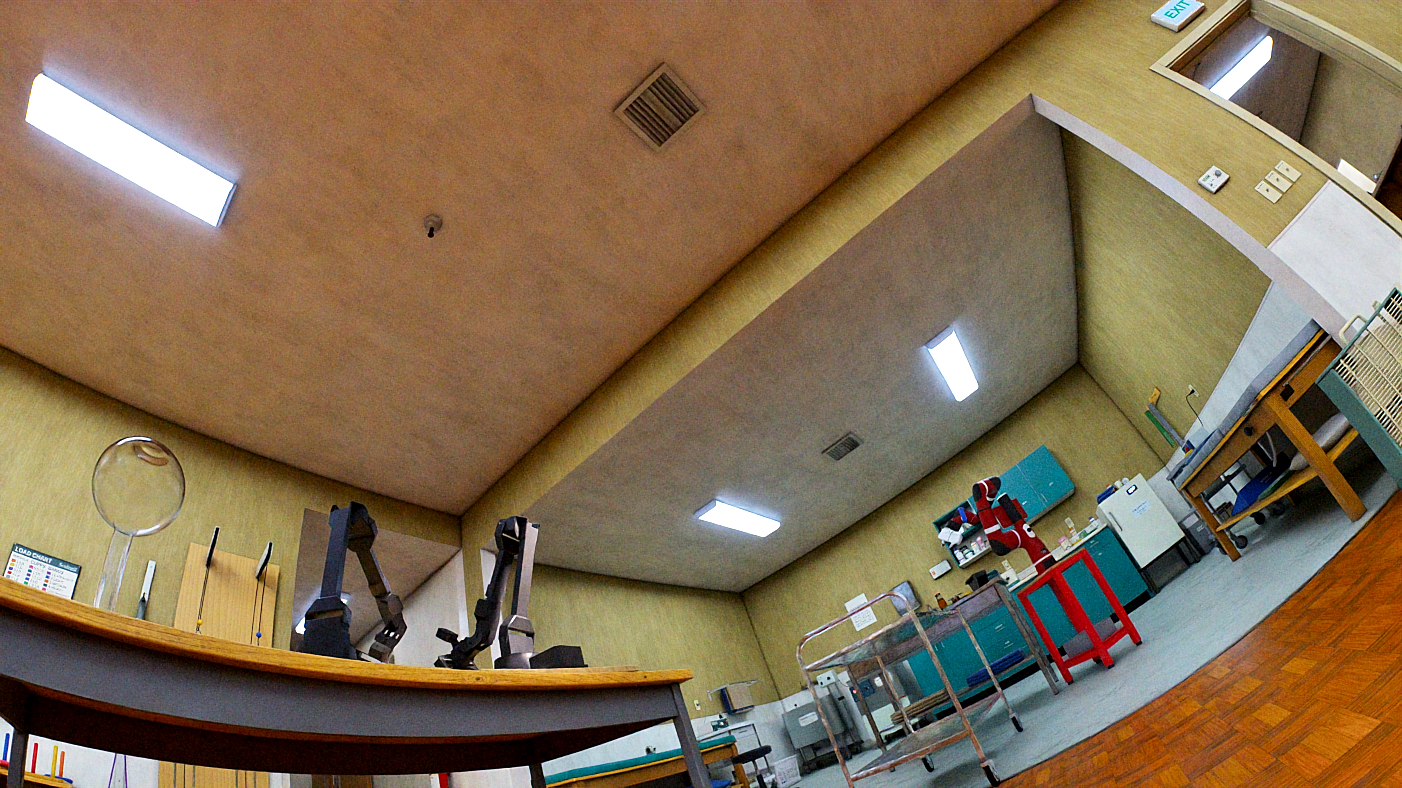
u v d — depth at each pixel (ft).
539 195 8.086
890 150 9.027
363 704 2.027
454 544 13.222
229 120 5.178
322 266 7.473
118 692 1.109
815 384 12.730
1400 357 2.341
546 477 11.927
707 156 8.517
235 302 7.165
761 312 9.587
